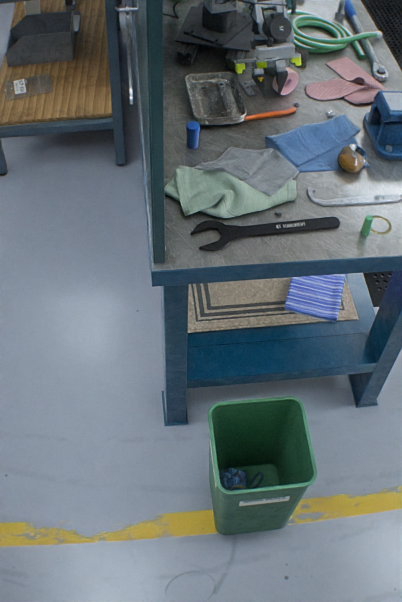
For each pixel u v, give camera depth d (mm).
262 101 1690
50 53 2830
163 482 2034
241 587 1848
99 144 2917
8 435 2104
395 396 2229
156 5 905
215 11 1739
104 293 2444
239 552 1911
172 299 1627
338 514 1983
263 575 1870
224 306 2092
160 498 2003
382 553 1910
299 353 2006
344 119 1628
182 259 1375
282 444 1953
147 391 2217
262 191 1476
